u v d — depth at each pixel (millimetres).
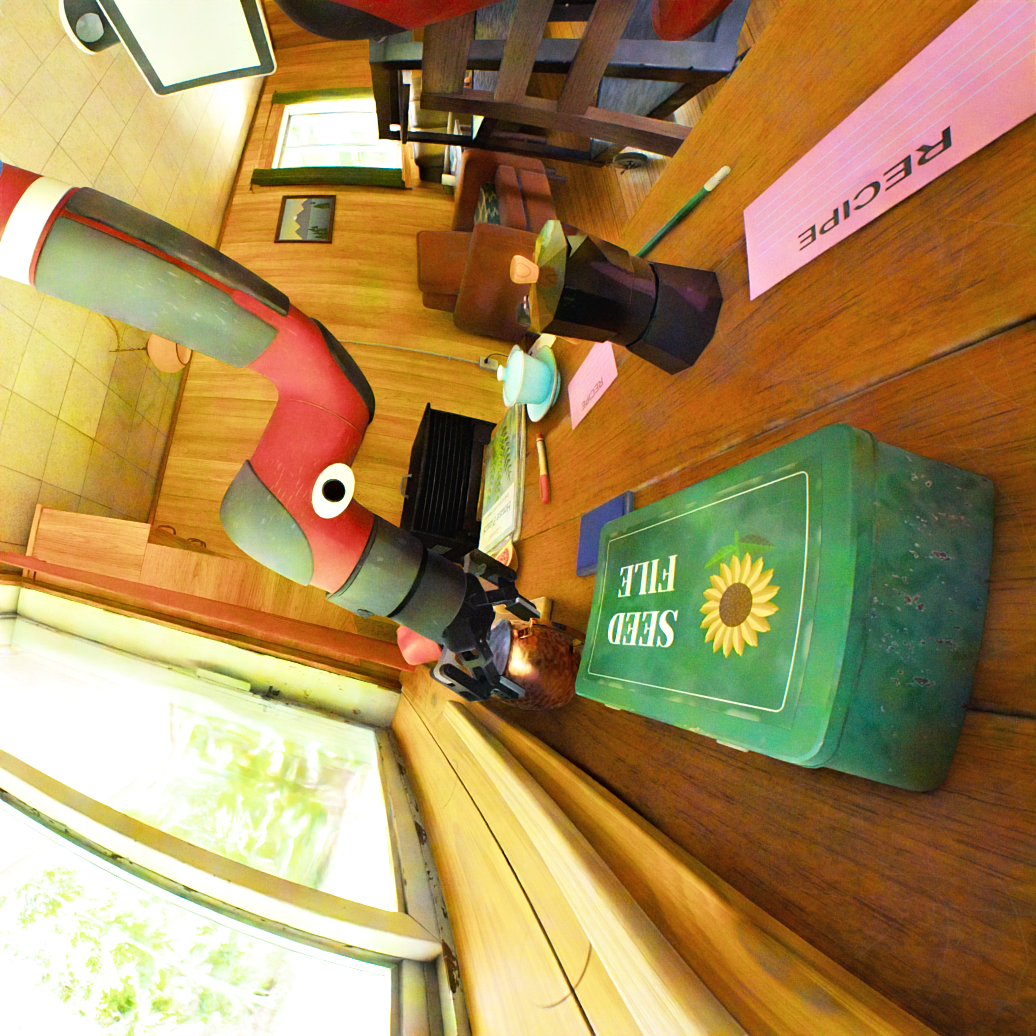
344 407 300
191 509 2647
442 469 1454
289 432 316
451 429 1429
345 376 291
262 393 2440
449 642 326
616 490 264
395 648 872
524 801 209
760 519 68
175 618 1447
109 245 213
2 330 1311
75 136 1099
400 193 1905
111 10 156
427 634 337
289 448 316
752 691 67
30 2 535
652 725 176
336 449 312
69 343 1646
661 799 144
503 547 588
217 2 144
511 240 1040
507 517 571
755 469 68
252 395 2467
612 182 580
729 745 77
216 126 1903
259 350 280
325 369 287
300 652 1262
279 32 1845
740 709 71
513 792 229
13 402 1490
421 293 1971
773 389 74
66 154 1123
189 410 2642
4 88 722
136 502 2562
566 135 724
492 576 357
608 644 188
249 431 2483
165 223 221
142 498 2613
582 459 336
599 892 103
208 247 234
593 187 693
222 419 2552
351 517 319
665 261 130
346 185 2065
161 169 1662
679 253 114
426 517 1482
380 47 401
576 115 206
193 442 2635
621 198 569
